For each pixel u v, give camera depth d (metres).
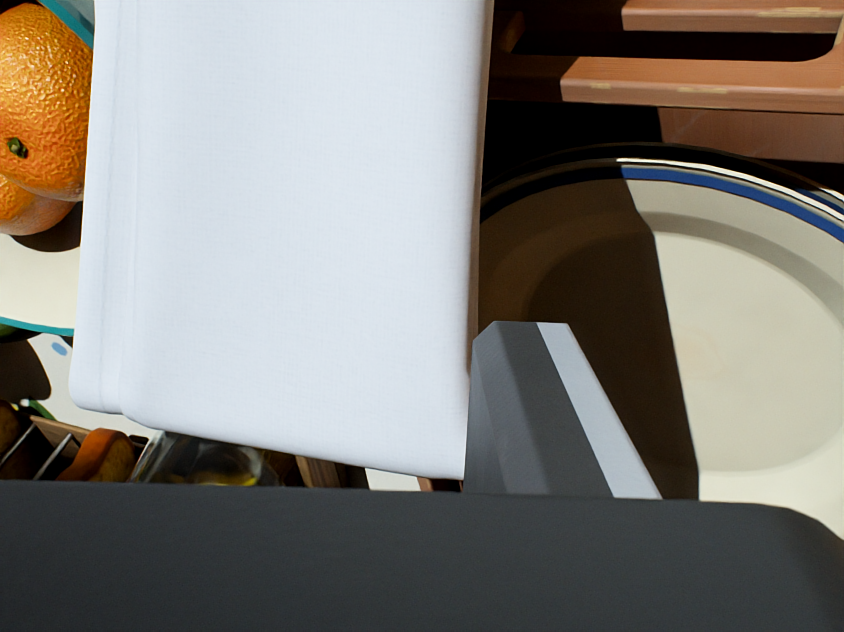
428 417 0.293
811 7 0.309
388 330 0.291
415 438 0.297
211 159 0.299
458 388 0.290
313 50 0.285
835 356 0.384
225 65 0.292
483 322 0.432
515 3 0.346
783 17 0.312
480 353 0.101
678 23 0.325
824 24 0.308
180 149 0.299
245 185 0.299
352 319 0.297
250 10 0.287
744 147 0.360
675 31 0.327
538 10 0.341
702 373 0.414
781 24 0.313
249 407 0.316
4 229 0.462
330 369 0.303
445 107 0.272
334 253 0.295
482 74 0.275
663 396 0.431
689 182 0.343
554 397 0.086
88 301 0.333
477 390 0.099
